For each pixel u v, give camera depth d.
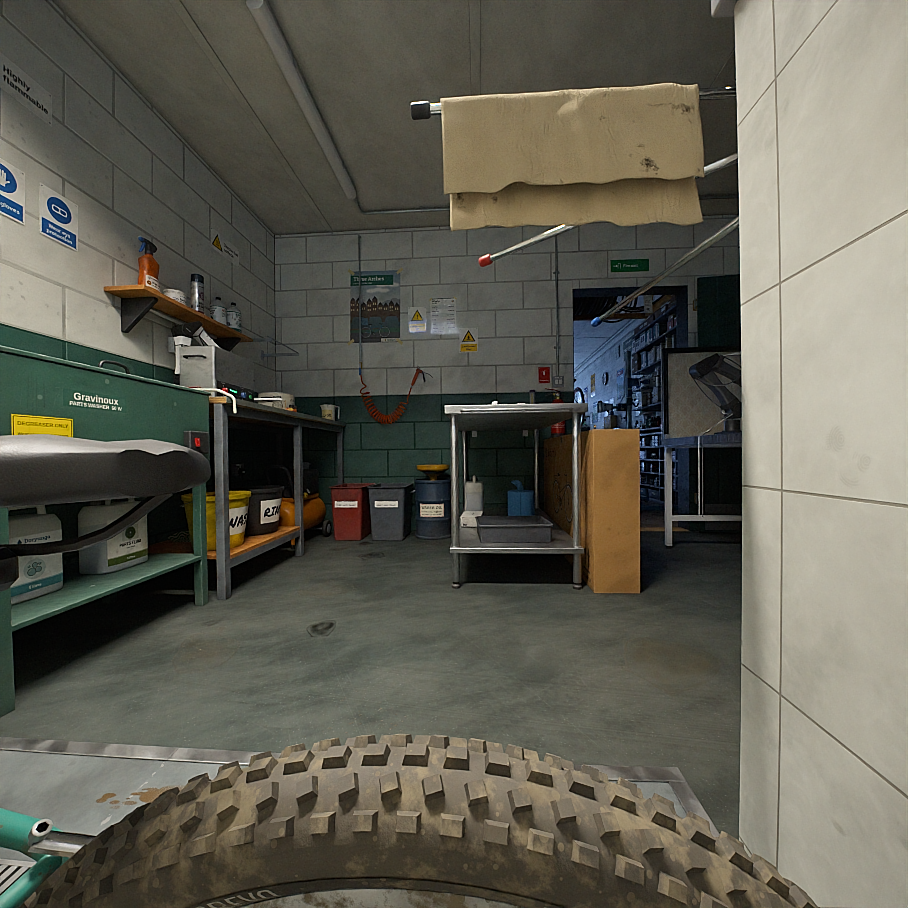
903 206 0.260
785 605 0.369
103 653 1.251
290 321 3.274
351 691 1.047
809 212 0.336
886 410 0.274
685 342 3.111
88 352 1.692
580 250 3.120
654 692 1.025
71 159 1.614
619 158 0.471
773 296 0.380
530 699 1.005
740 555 2.350
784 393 0.369
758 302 0.401
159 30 1.658
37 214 1.488
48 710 0.965
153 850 0.158
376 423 3.239
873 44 0.275
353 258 3.235
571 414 1.880
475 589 1.828
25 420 0.988
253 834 0.152
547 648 1.267
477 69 1.861
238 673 1.136
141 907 0.152
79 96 1.643
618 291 3.176
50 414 1.048
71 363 1.101
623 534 1.750
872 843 0.283
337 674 1.129
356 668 1.160
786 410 0.366
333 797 0.156
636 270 3.090
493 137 0.484
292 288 3.270
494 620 1.486
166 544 1.976
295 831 0.151
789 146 0.356
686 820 0.163
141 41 1.701
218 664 1.186
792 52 0.348
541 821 0.149
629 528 1.748
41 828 0.214
